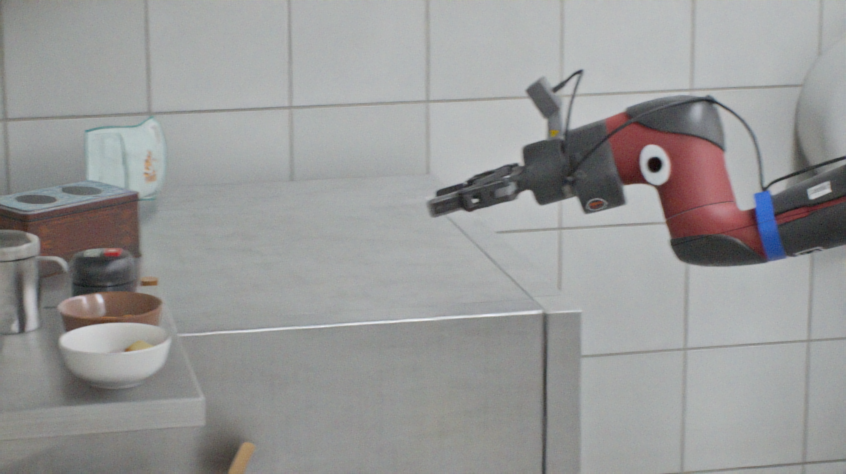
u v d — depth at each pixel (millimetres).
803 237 2418
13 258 2099
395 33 3104
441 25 3116
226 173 3099
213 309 2427
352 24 3088
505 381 2427
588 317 3268
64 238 2579
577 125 3194
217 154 3090
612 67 3185
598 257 3249
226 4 3043
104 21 3013
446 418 2422
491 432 2437
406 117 3136
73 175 3054
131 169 2853
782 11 3220
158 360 1937
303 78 3091
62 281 2551
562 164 2512
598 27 3166
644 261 3266
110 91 3037
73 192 2640
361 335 2378
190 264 2626
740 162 3262
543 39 3153
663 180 2473
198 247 2710
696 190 2467
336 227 2810
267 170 3111
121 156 2838
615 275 3261
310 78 3093
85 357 1914
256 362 2360
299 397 2380
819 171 3251
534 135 3183
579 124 3194
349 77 3105
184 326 2360
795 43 3236
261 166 3108
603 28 3168
